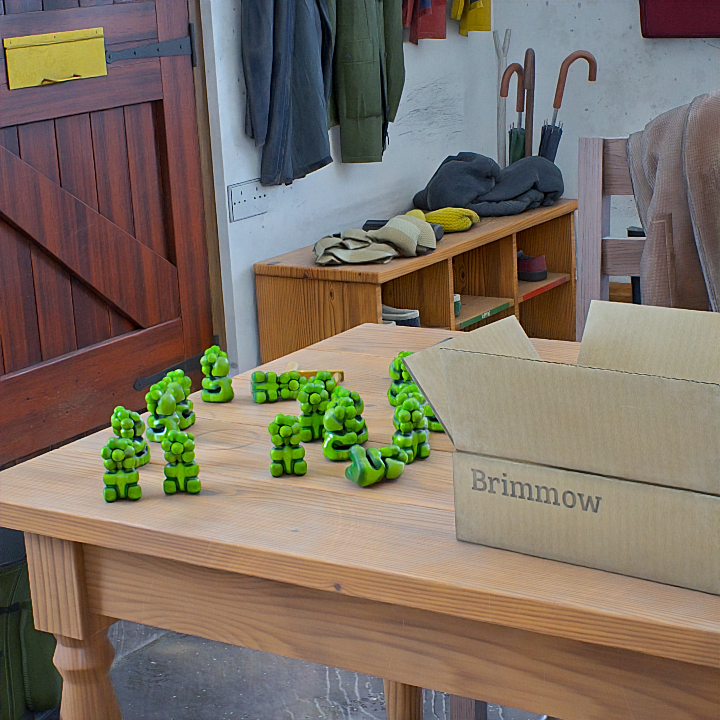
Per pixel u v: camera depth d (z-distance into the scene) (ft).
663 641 3.933
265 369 6.411
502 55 15.782
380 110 14.132
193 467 5.000
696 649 3.890
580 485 4.223
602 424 4.113
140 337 12.588
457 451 4.464
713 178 6.829
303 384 5.961
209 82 12.959
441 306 13.863
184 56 12.721
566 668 4.317
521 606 4.129
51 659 8.840
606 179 7.403
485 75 16.413
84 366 12.099
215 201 13.199
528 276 15.405
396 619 4.583
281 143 13.372
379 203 15.015
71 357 11.976
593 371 4.063
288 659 9.755
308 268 13.094
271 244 13.704
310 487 5.024
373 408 5.806
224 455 5.378
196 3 12.784
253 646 4.897
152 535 4.763
